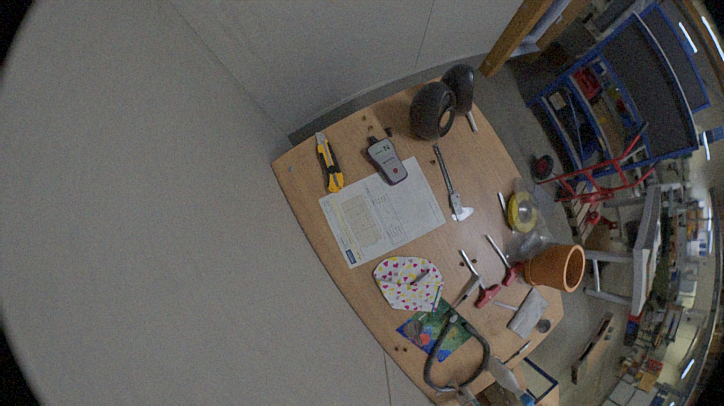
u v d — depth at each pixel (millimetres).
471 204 538
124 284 51
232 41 404
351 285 513
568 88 1250
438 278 510
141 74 102
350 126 567
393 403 266
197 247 150
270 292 235
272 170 554
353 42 723
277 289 256
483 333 484
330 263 520
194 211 169
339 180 526
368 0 509
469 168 551
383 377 337
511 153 1451
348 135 563
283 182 547
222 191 250
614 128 715
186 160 184
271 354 152
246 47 463
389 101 577
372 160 530
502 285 505
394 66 1053
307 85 857
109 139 62
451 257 520
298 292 309
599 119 786
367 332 479
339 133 564
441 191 543
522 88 1553
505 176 548
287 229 435
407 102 577
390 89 1308
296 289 309
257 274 232
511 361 458
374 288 511
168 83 165
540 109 1524
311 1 422
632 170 1462
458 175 548
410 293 504
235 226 244
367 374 294
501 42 1087
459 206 526
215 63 394
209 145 258
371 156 525
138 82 98
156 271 86
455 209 525
